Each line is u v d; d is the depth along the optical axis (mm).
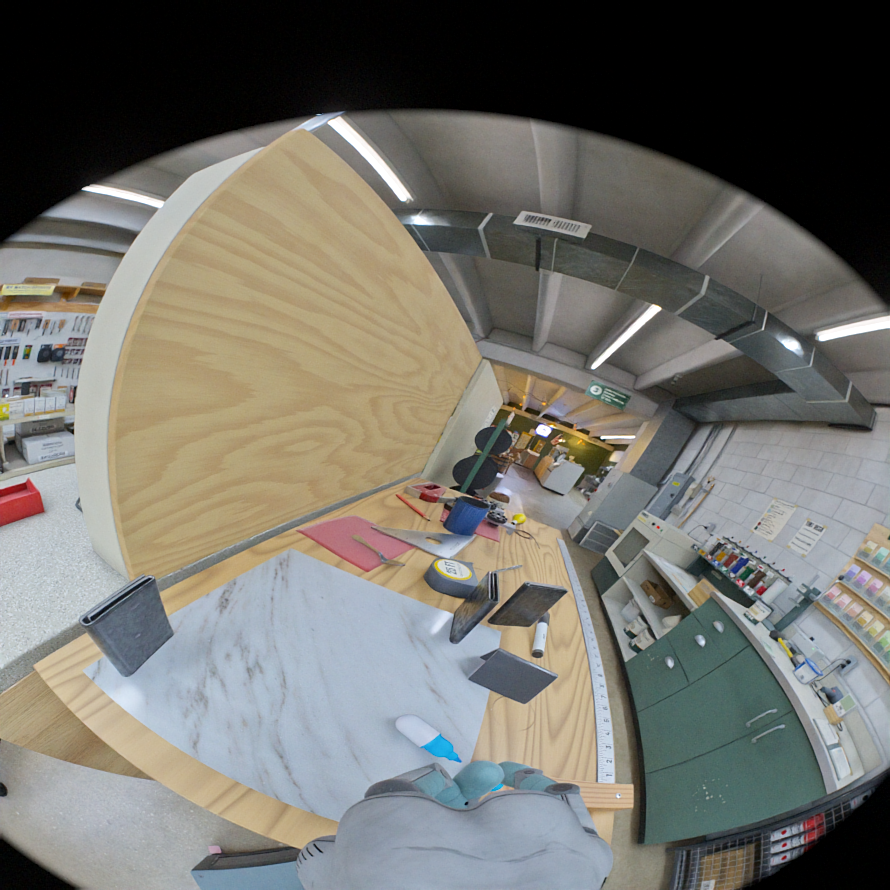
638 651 1666
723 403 1794
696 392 2683
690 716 824
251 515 433
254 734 189
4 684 101
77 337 1425
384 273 272
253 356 243
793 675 532
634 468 3385
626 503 3596
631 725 1152
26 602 178
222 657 252
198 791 118
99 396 159
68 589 227
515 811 57
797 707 372
